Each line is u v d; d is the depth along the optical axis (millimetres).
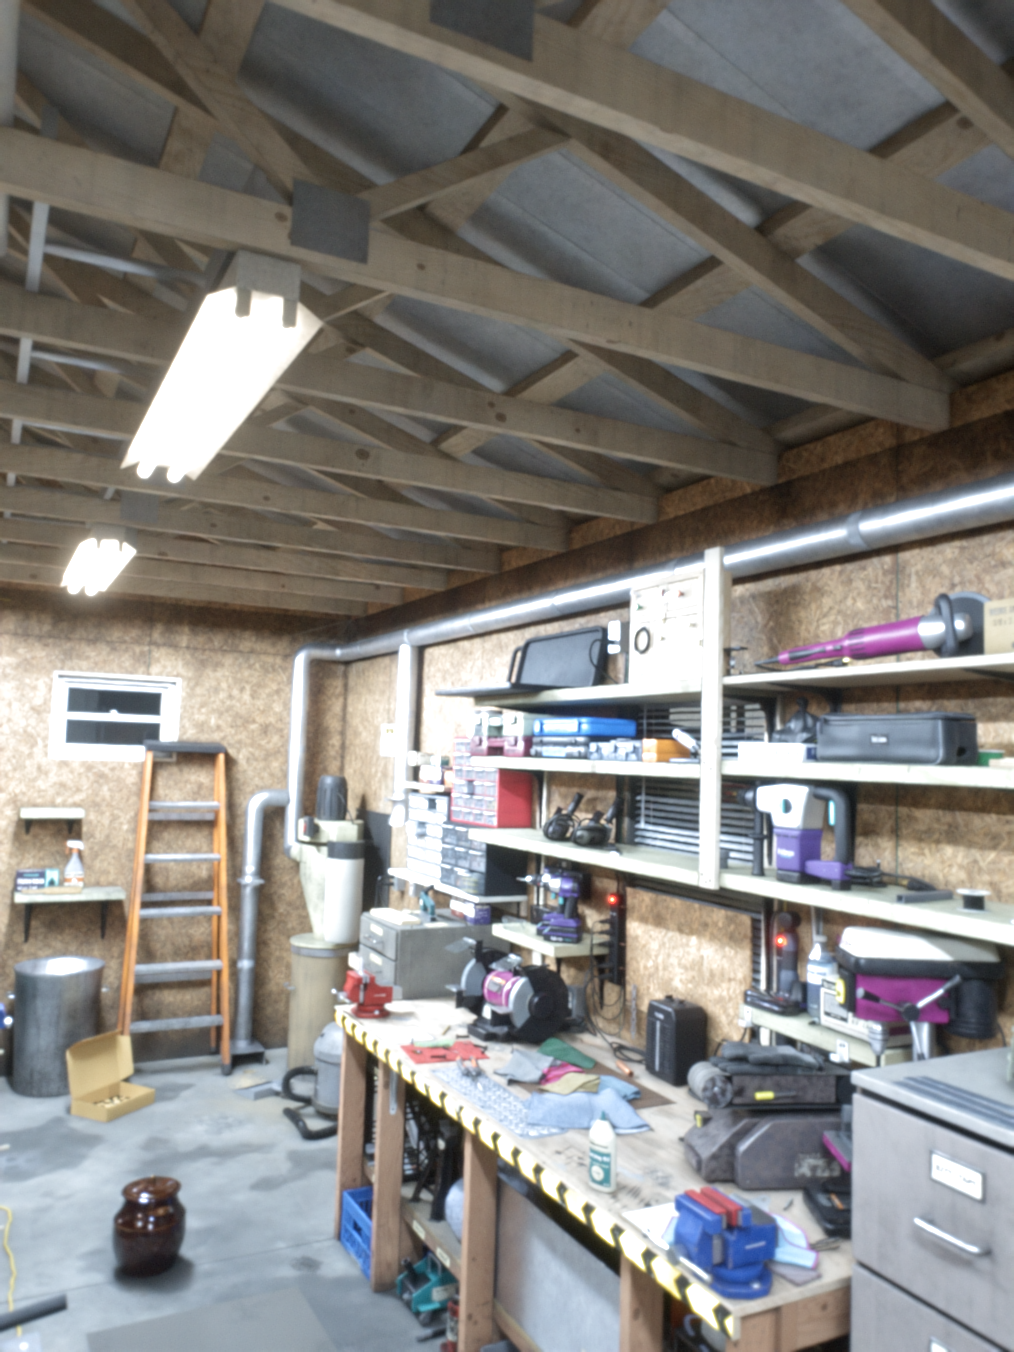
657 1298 2181
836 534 2639
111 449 5059
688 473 3429
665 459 2847
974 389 2438
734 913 3065
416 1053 3287
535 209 2455
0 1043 5498
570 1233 2991
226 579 5288
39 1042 5204
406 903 5404
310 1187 4246
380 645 5674
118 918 5810
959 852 2391
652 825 3542
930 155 1902
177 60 1678
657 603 3022
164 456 2723
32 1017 5211
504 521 3988
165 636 6015
